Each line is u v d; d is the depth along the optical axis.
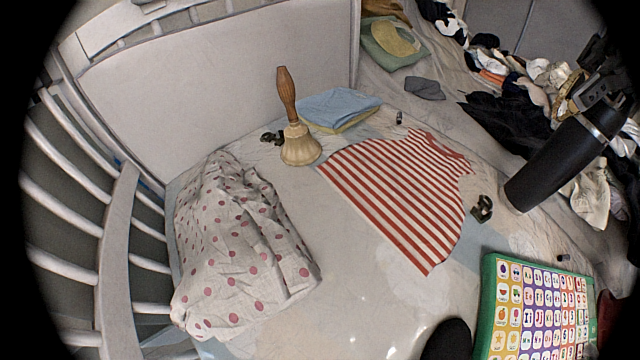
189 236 0.171
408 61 0.422
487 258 0.150
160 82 0.165
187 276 0.103
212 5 0.334
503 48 1.075
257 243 0.149
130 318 0.060
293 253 0.159
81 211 0.061
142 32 0.217
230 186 0.189
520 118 0.308
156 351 0.294
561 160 0.098
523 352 0.058
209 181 0.180
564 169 0.096
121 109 0.132
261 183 0.249
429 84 0.378
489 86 0.619
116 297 0.059
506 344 0.073
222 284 0.106
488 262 0.145
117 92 0.112
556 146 0.104
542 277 0.106
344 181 0.246
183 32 0.143
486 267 0.145
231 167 0.226
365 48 0.424
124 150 0.167
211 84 0.239
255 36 0.232
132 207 0.152
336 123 0.299
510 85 0.451
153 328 0.136
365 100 0.345
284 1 0.210
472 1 0.949
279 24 0.242
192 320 0.097
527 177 0.158
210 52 0.197
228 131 0.332
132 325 0.057
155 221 0.217
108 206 0.105
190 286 0.095
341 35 0.345
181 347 0.359
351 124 0.340
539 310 0.081
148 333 0.118
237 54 0.235
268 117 0.385
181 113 0.229
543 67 0.325
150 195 0.235
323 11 0.269
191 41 0.161
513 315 0.092
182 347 0.360
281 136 0.320
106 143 0.127
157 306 0.106
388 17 0.426
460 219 0.198
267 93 0.339
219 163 0.207
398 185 0.240
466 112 0.356
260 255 0.140
